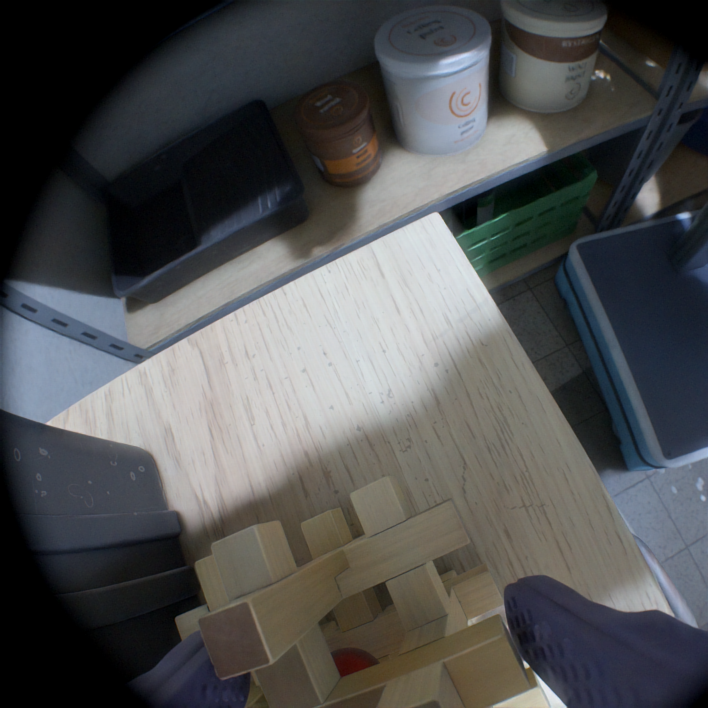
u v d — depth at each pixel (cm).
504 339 16.1
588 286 81.6
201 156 61.6
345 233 57.0
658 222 83.6
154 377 17.8
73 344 46.7
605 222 88.4
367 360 16.6
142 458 15.5
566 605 6.3
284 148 55.1
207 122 64.6
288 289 18.1
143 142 61.4
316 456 15.8
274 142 57.3
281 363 17.1
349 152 52.6
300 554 14.8
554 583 7.6
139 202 64.7
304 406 16.4
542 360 100.9
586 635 5.1
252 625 5.9
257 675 6.8
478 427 15.3
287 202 51.9
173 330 56.4
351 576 9.6
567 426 14.9
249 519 15.4
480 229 76.7
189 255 51.8
